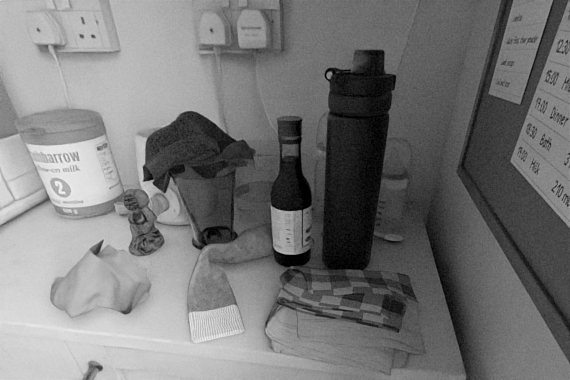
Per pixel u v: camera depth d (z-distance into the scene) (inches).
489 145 15.90
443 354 15.21
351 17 22.59
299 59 24.38
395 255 21.72
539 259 10.91
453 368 14.59
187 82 26.33
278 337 15.15
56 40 23.89
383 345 14.77
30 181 26.45
